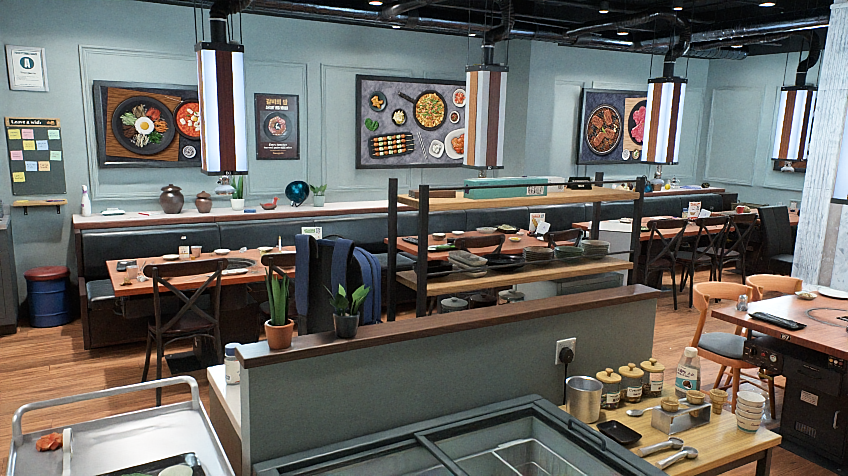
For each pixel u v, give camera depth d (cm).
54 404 185.8
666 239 740.7
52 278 513.2
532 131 715.3
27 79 513.0
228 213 572.5
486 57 512.0
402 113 675.8
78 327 521.3
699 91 912.2
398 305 600.2
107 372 433.6
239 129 415.7
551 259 226.9
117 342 463.1
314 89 630.5
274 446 173.3
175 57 562.4
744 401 203.2
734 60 878.2
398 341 186.8
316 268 219.0
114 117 541.8
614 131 835.2
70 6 519.2
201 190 593.9
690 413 211.2
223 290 430.1
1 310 490.8
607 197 234.4
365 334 184.4
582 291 241.7
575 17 777.9
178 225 531.9
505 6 513.9
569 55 783.9
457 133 714.7
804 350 337.6
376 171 680.4
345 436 184.0
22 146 518.7
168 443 179.6
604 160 834.4
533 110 710.7
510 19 515.9
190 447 177.7
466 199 209.3
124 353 467.6
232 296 432.5
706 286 402.7
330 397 179.2
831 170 428.4
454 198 211.1
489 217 677.6
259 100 605.0
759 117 850.0
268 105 610.0
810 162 438.7
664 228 582.5
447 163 713.8
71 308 534.5
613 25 616.6
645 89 859.3
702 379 446.1
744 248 651.3
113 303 454.0
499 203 210.0
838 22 418.9
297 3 535.7
